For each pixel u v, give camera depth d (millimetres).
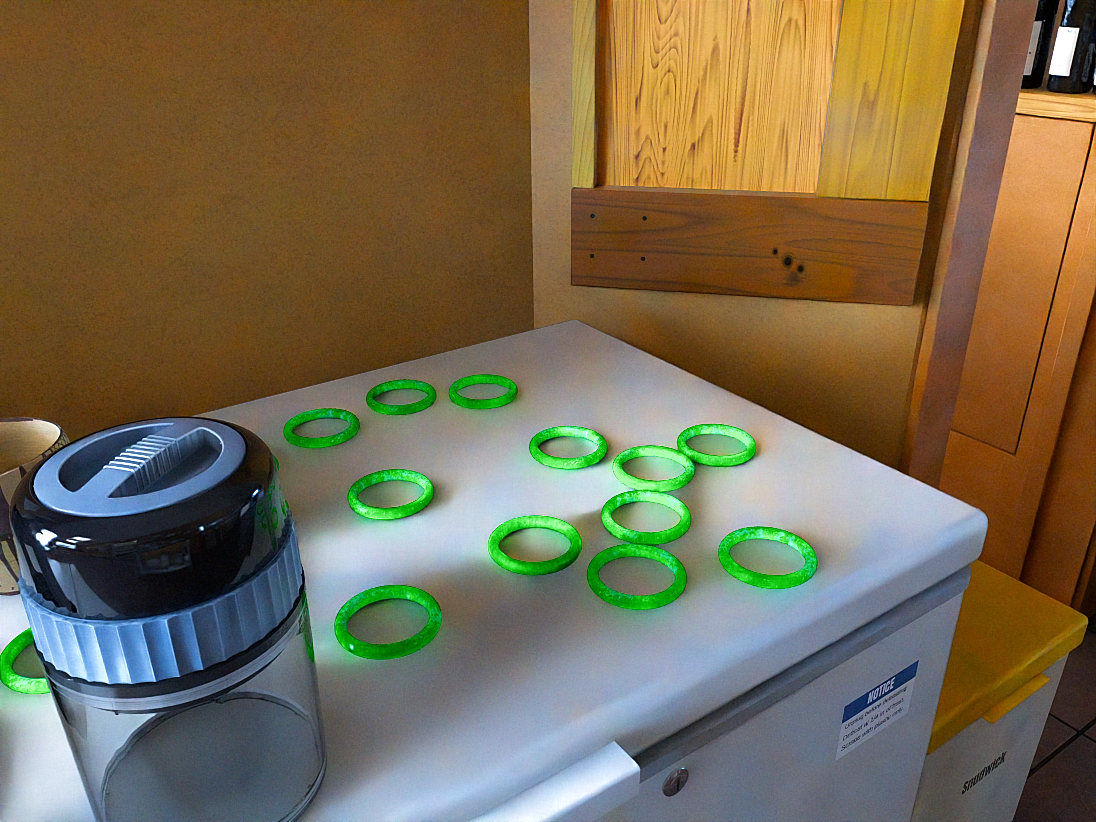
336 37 1052
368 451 900
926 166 1112
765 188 1192
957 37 1047
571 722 575
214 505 418
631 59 1162
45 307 980
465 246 1248
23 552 414
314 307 1155
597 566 707
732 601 681
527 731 568
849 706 768
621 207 1214
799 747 744
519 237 1293
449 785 531
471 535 764
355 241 1154
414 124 1143
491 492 827
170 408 1096
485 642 643
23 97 902
